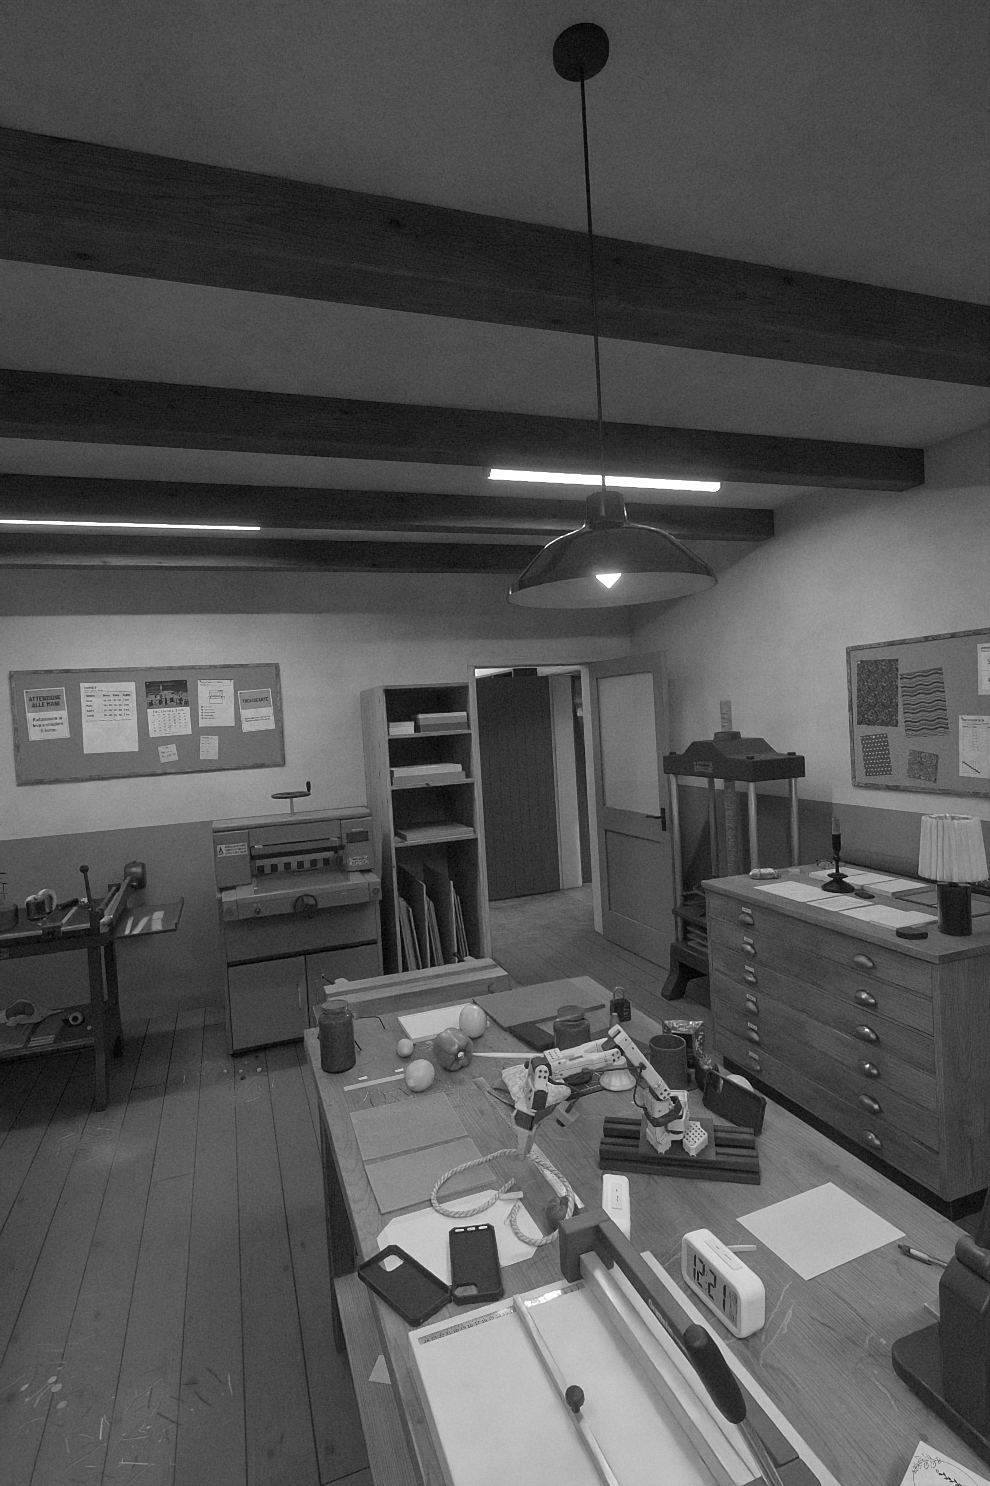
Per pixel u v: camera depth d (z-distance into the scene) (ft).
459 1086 5.696
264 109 4.180
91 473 9.770
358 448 8.074
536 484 11.352
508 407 8.439
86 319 6.172
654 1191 4.333
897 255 5.934
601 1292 3.258
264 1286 7.623
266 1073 12.254
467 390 7.937
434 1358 3.098
